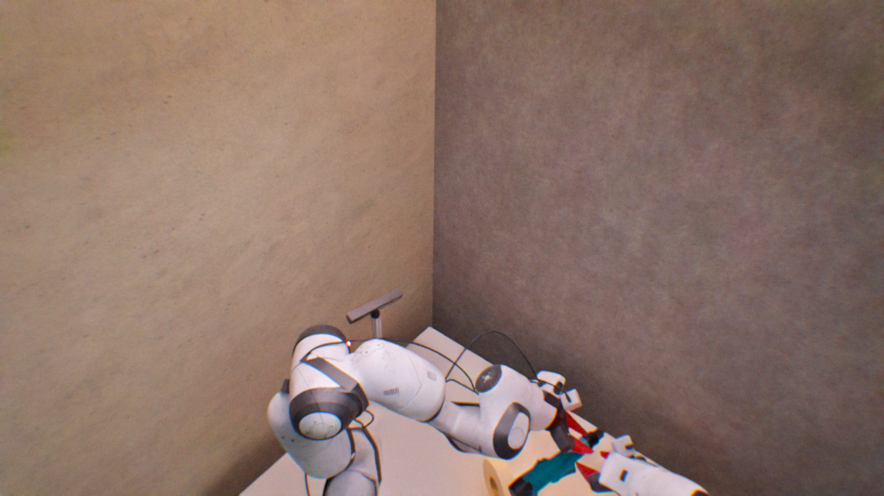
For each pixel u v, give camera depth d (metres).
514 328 1.994
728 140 1.240
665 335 1.602
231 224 1.301
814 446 1.476
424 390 1.052
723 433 1.644
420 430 1.753
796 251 1.264
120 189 1.063
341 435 1.140
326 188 1.498
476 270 1.969
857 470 1.432
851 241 1.183
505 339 2.055
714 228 1.358
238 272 1.377
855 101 1.061
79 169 0.991
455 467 1.662
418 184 1.822
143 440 1.355
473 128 1.669
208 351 1.404
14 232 0.949
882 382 1.285
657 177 1.385
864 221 1.150
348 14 1.319
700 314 1.498
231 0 1.083
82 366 1.150
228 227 1.298
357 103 1.460
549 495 1.601
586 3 1.286
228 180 1.246
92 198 1.029
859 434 1.381
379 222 1.741
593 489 1.180
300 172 1.403
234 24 1.108
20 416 1.088
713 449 1.697
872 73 1.025
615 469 1.100
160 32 1.004
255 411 1.643
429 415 1.080
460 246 1.960
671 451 1.810
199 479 1.571
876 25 0.988
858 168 1.111
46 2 0.854
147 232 1.143
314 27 1.259
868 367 1.289
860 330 1.260
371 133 1.548
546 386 1.285
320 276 1.626
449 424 1.238
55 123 0.931
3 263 0.955
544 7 1.353
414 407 1.054
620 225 1.518
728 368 1.525
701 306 1.484
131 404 1.285
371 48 1.420
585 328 1.782
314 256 1.570
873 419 1.341
